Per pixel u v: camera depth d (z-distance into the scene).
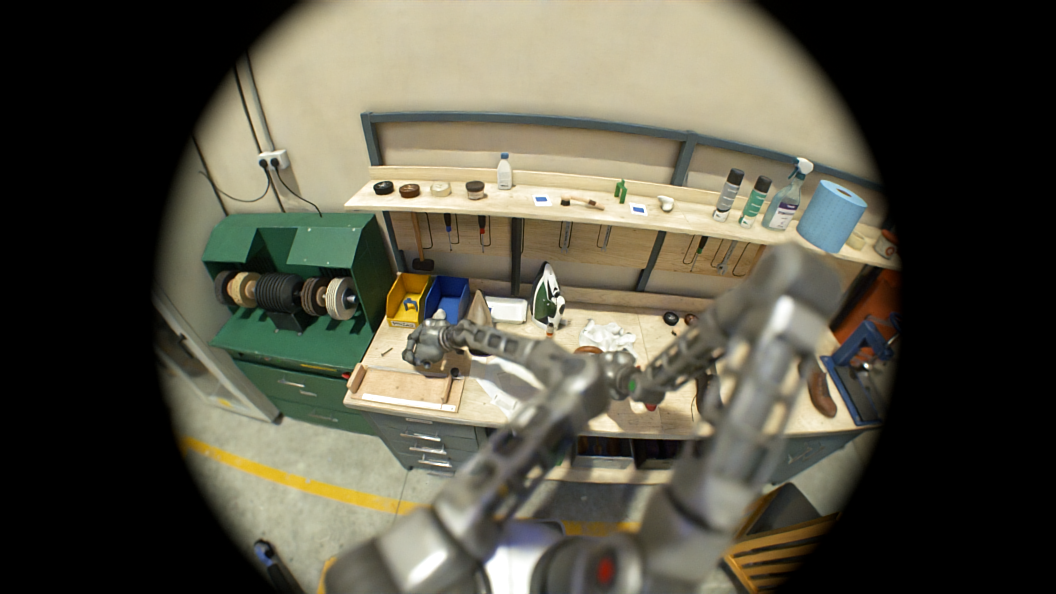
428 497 1.636
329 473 1.669
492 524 0.416
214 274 1.266
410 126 1.066
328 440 1.816
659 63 0.864
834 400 1.135
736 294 0.475
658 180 1.138
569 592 0.411
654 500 0.396
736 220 1.052
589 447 1.695
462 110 1.021
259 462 1.644
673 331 1.395
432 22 0.826
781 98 0.863
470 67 0.922
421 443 1.365
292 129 1.068
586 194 1.112
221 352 1.372
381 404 1.093
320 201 1.298
